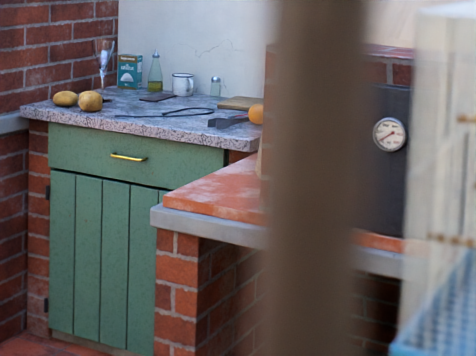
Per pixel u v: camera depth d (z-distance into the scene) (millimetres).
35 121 2988
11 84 2936
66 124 2900
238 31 3237
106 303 2886
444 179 837
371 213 1833
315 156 182
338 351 189
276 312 188
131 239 2819
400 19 2064
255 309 193
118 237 2842
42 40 3063
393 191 1807
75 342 3011
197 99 3202
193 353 2060
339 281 186
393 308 2917
